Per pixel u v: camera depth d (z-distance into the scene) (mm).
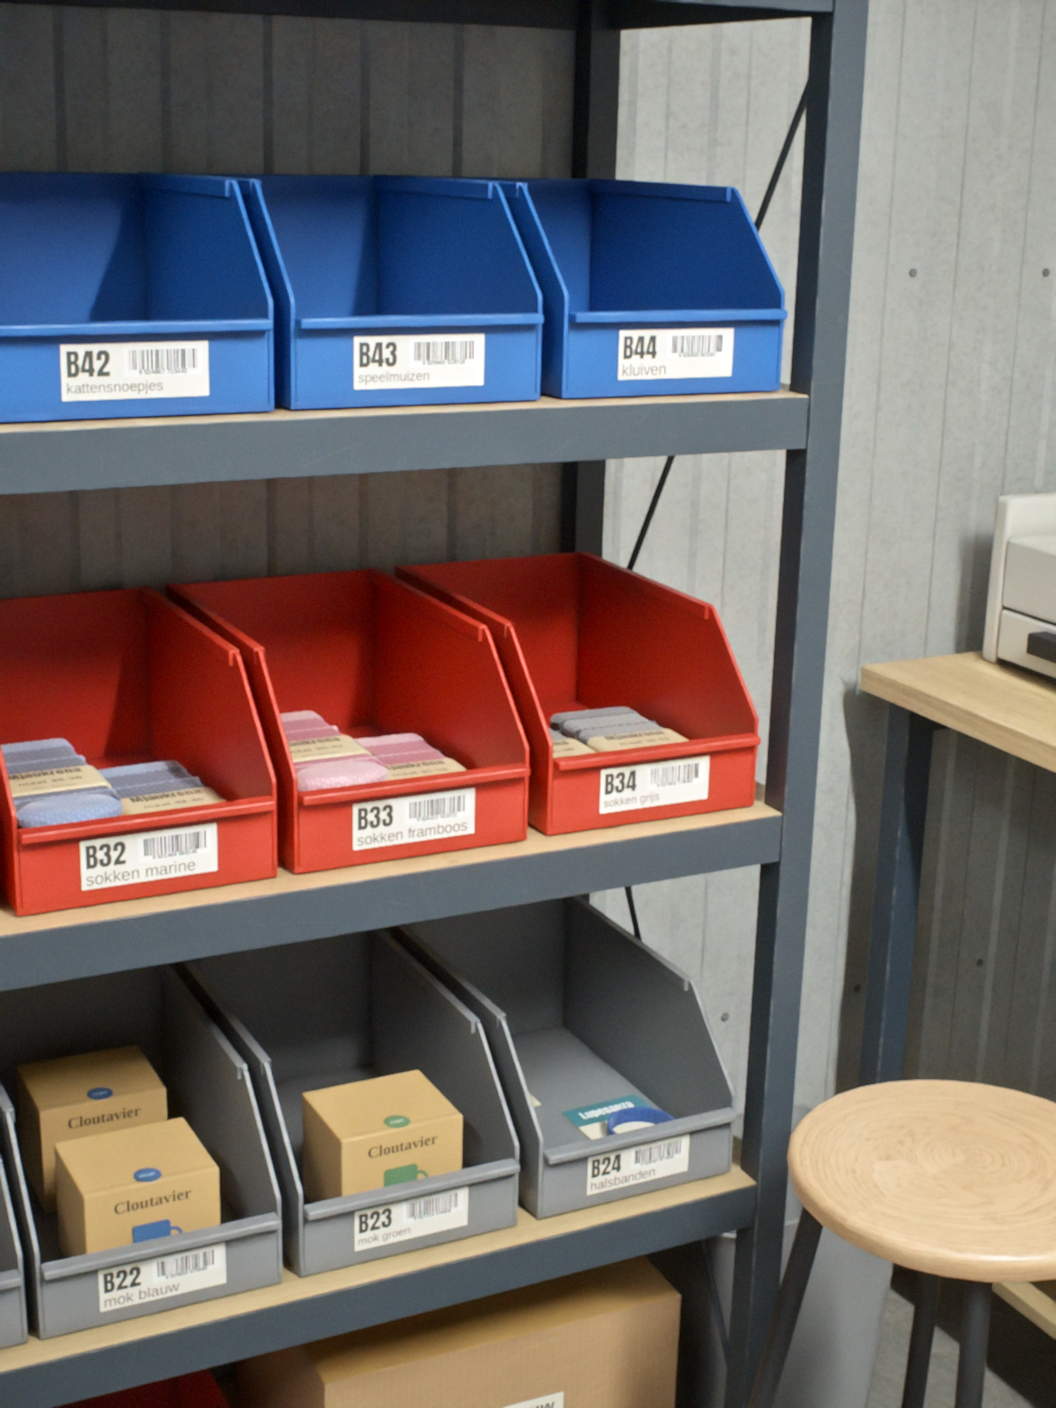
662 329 1611
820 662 1739
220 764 1676
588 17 1929
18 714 1804
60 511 1856
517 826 1674
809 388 1661
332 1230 1698
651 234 1838
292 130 1855
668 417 1602
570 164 1996
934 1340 2507
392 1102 1779
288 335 1473
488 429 1531
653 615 1909
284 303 1474
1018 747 2048
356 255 1836
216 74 1814
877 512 2299
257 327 1440
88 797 1553
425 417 1503
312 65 1853
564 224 1926
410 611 1854
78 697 1827
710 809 1763
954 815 2474
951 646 2406
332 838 1596
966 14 2167
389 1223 1722
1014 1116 1722
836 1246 2193
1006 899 2555
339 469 1482
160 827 1524
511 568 2001
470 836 1655
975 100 2210
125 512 1885
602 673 2018
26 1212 1586
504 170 1971
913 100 2172
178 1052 1906
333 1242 1701
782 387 1716
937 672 2260
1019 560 2239
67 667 1814
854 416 2241
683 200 1780
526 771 1649
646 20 1874
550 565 2020
